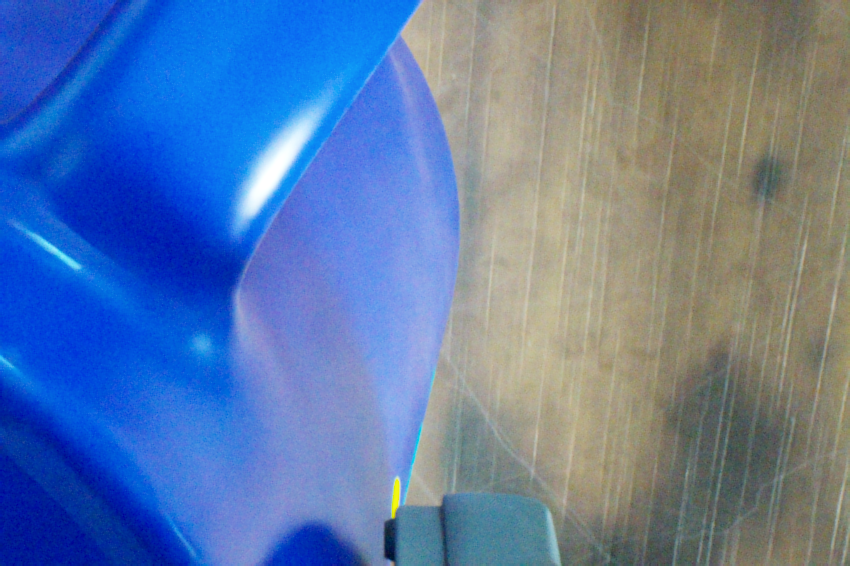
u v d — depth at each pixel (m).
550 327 0.201
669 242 0.193
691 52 0.185
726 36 0.183
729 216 0.190
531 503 0.124
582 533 0.210
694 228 0.192
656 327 0.198
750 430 0.199
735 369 0.197
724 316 0.195
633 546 0.209
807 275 0.191
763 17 0.181
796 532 0.203
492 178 0.196
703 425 0.201
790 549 0.204
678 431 0.202
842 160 0.185
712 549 0.206
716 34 0.183
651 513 0.207
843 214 0.187
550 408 0.205
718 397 0.199
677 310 0.196
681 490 0.204
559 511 0.210
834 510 0.200
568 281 0.198
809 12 0.180
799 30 0.181
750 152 0.187
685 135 0.188
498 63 0.191
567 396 0.204
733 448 0.201
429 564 0.116
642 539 0.208
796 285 0.191
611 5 0.185
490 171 0.196
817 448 0.198
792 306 0.192
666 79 0.187
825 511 0.201
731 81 0.185
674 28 0.184
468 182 0.197
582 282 0.198
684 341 0.197
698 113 0.187
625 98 0.189
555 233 0.197
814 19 0.180
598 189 0.193
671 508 0.206
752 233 0.191
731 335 0.196
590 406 0.204
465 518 0.120
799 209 0.188
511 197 0.196
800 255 0.190
